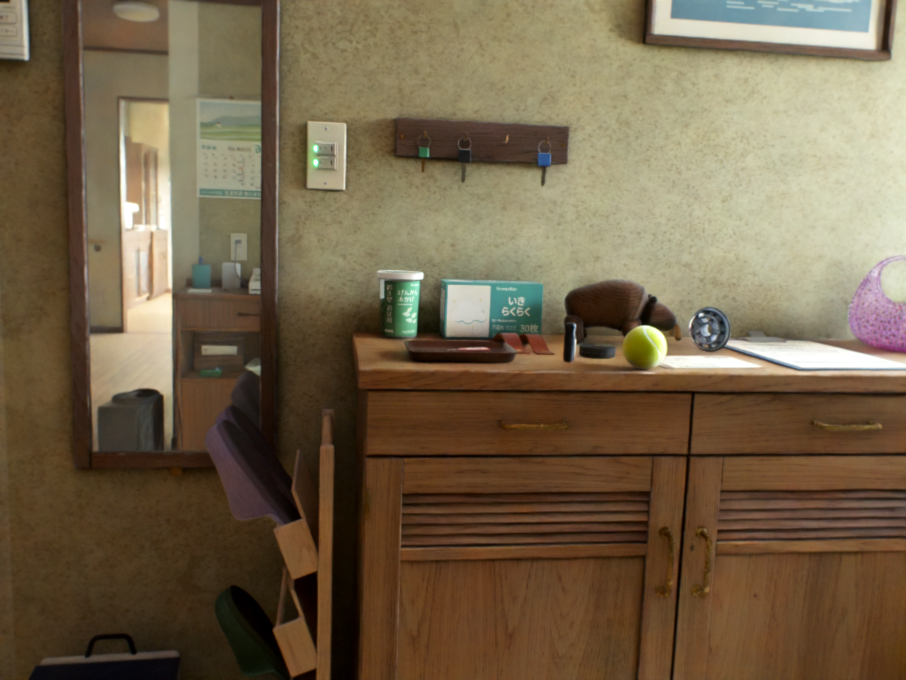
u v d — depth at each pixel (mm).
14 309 1544
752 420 1352
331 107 1571
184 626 1672
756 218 1717
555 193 1653
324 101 1568
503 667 1361
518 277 1666
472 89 1602
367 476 1277
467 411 1284
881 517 1422
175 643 1675
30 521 1602
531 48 1607
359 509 1439
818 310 1765
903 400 1384
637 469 1337
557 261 1672
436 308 1652
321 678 1395
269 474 1440
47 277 1544
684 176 1684
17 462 1583
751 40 1656
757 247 1726
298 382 1635
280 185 1578
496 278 1660
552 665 1372
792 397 1356
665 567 1368
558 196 1654
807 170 1718
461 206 1631
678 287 1715
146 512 1630
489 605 1342
